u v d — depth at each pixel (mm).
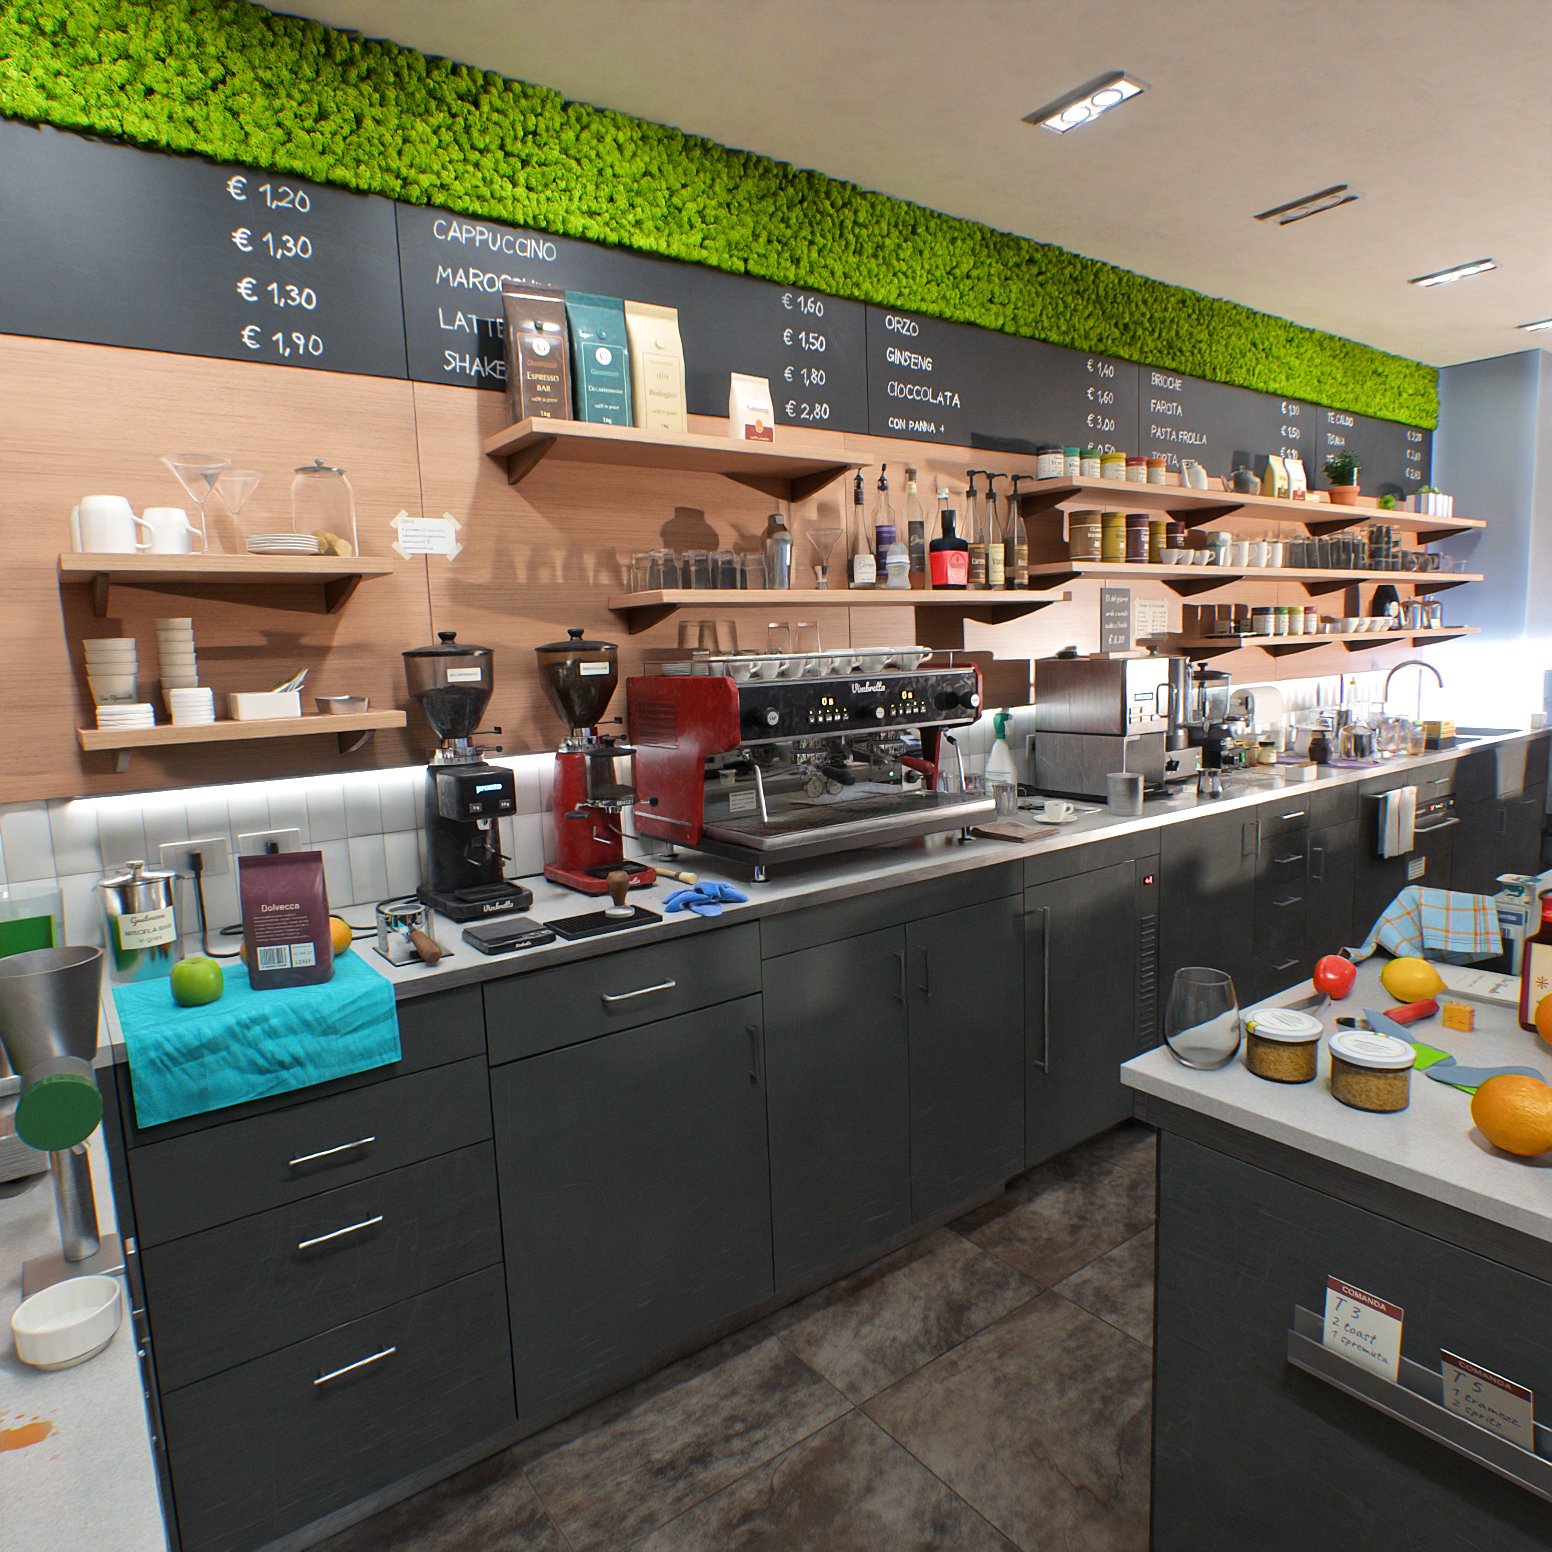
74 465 1847
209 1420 1575
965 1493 1816
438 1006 1740
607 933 1921
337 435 2107
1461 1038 1282
